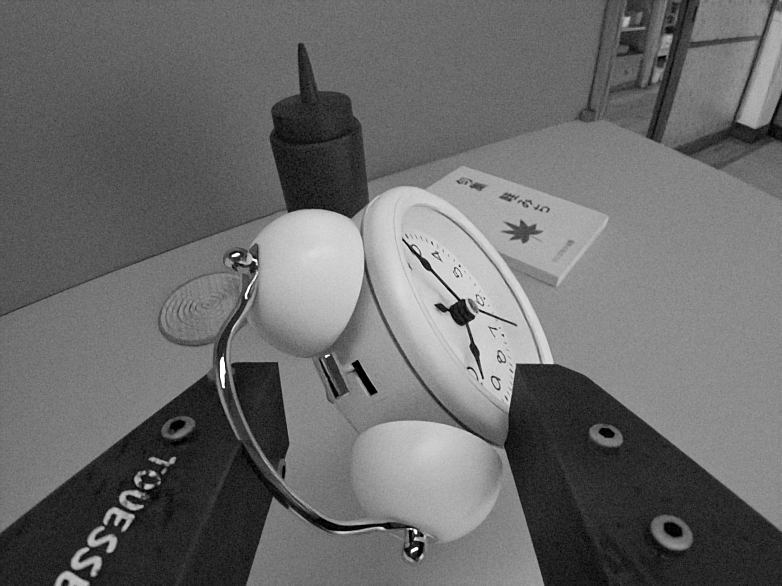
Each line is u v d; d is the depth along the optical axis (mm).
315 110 228
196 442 74
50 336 356
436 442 90
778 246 409
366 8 406
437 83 500
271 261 92
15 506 240
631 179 518
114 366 328
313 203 254
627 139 610
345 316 95
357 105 464
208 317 360
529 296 369
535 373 96
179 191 416
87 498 61
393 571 217
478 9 468
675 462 69
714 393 285
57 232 371
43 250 372
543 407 84
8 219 340
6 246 351
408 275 103
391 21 427
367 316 103
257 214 478
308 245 92
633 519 59
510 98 571
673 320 340
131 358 334
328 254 92
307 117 222
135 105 350
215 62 365
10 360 335
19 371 326
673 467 68
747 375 294
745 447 253
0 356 339
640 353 317
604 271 389
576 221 430
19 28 270
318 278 91
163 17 322
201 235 456
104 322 367
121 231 406
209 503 62
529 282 382
